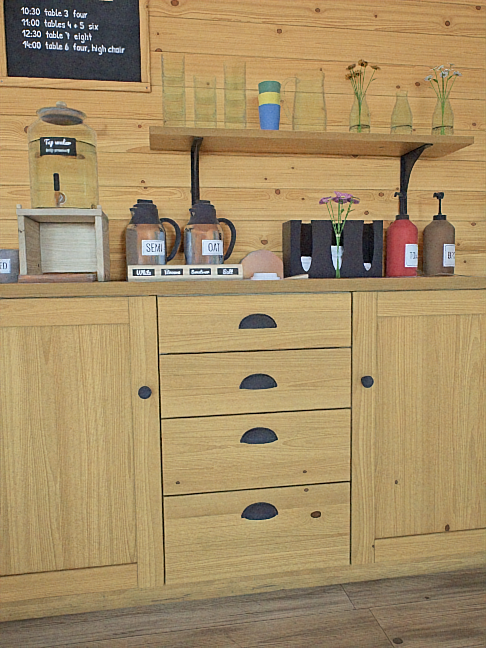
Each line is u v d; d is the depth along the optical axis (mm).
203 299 1360
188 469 1394
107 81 1713
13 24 1661
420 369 1486
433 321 1479
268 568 1457
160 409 1388
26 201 1722
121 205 1771
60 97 1710
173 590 1470
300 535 1463
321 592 1512
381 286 1410
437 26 1893
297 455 1441
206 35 1766
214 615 1416
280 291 1366
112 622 1393
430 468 1519
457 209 1970
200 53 1769
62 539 1365
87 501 1366
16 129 1697
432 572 1599
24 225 1462
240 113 1808
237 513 1428
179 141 1653
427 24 1886
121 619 1405
